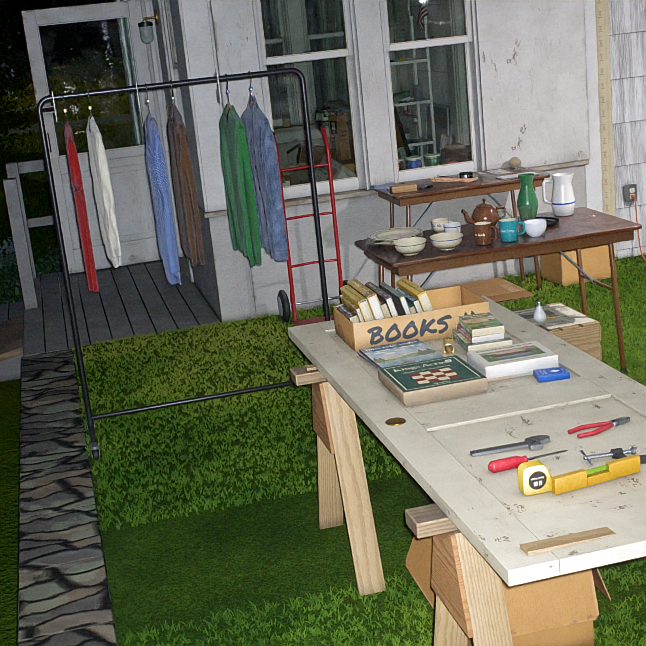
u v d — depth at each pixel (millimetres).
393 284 7299
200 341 6863
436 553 2743
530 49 7306
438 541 2710
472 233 5491
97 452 5125
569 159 7548
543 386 3289
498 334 3680
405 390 3264
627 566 3735
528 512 2530
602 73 7506
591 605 3229
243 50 6865
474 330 3664
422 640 3431
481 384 3301
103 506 4594
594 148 7589
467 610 2601
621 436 2895
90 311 7911
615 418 3017
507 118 7376
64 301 8286
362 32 7016
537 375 3356
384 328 3825
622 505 2499
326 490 4154
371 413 3216
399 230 5546
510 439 2950
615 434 2912
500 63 7279
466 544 2614
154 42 8968
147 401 5860
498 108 7345
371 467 4726
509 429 3017
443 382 3298
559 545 2337
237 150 4958
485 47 7230
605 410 3080
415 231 5471
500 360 3425
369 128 7167
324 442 3848
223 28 6806
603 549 2315
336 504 4204
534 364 3414
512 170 7254
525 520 2476
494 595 2617
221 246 7128
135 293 8306
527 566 2279
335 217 6984
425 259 5064
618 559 2327
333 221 6992
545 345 3661
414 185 6854
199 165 6978
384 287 3996
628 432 2916
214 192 7039
